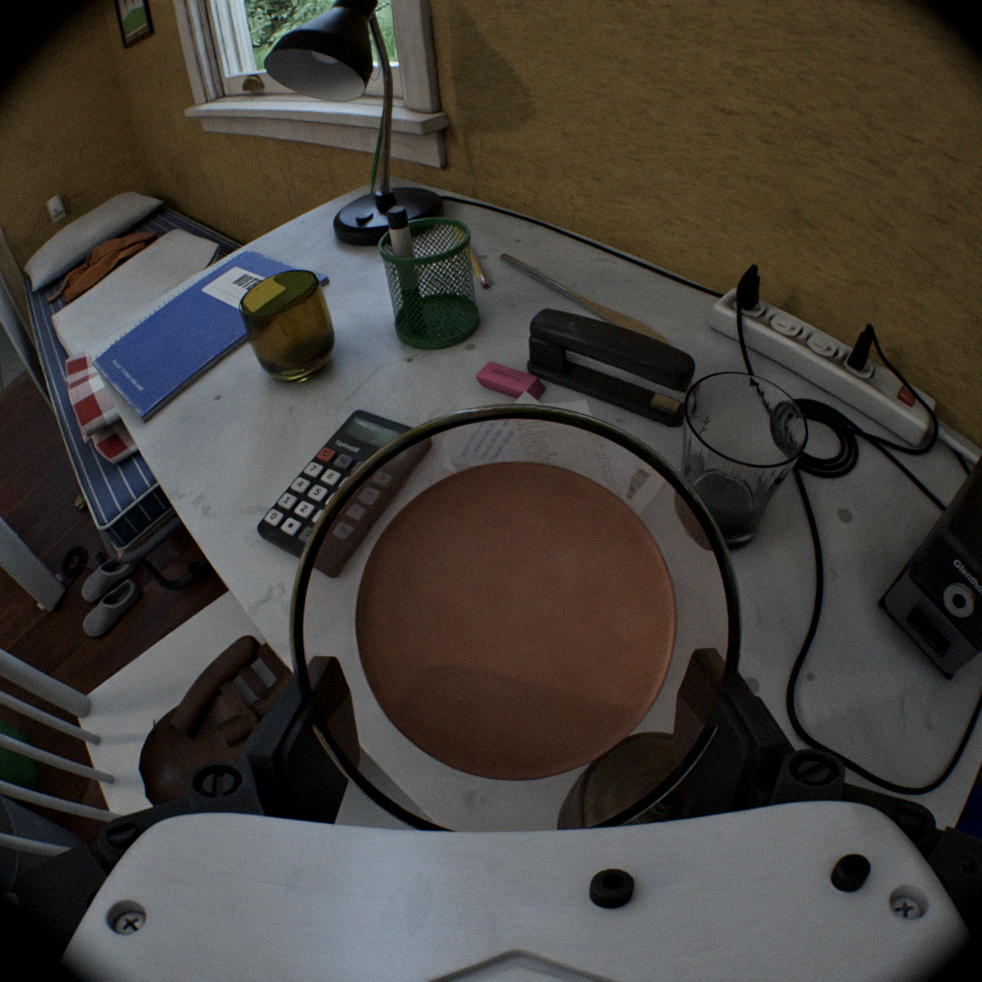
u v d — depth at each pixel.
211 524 0.425
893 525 0.386
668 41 0.425
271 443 0.475
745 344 0.517
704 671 0.114
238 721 0.585
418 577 0.141
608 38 0.464
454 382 0.506
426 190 0.728
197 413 0.509
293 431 0.482
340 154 0.923
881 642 0.329
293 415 0.495
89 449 0.963
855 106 0.346
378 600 0.141
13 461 1.614
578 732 0.135
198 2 0.896
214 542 0.414
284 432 0.482
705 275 0.597
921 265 0.396
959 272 0.367
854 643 0.332
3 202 1.442
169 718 0.577
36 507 1.459
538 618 0.139
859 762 0.282
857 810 0.053
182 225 1.628
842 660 0.326
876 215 0.402
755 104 0.416
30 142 1.390
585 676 0.137
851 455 0.427
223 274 0.667
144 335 0.600
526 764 0.134
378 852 0.054
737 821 0.056
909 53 0.270
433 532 0.143
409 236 0.468
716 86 0.430
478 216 0.712
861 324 0.486
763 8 0.335
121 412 0.525
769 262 0.525
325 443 0.470
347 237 0.679
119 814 0.508
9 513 1.452
